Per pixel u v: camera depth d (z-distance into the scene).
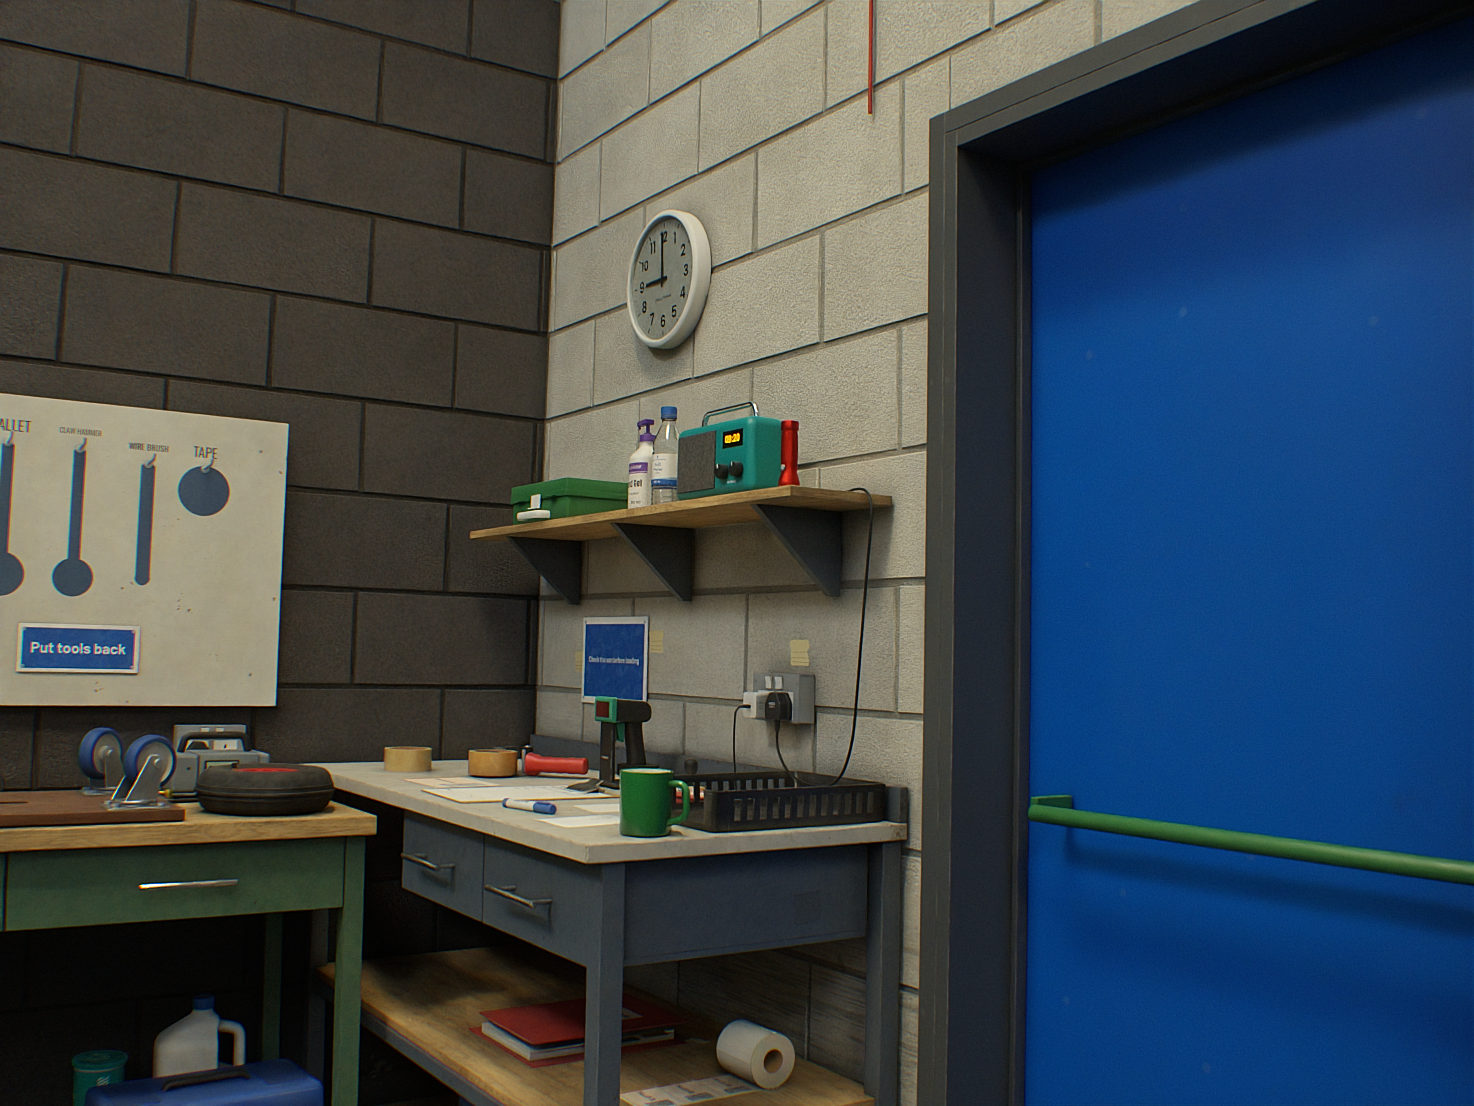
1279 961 1.876
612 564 3.193
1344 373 1.852
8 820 2.280
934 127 2.332
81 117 2.936
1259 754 1.926
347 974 2.597
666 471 2.758
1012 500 2.312
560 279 3.514
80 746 2.599
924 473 2.320
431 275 3.377
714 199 2.925
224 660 3.023
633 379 3.166
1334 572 1.847
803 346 2.629
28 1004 2.791
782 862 2.197
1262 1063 1.886
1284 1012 1.864
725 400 2.840
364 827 2.601
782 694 2.528
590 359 3.347
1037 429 2.321
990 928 2.235
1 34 2.851
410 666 3.297
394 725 3.267
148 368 2.993
